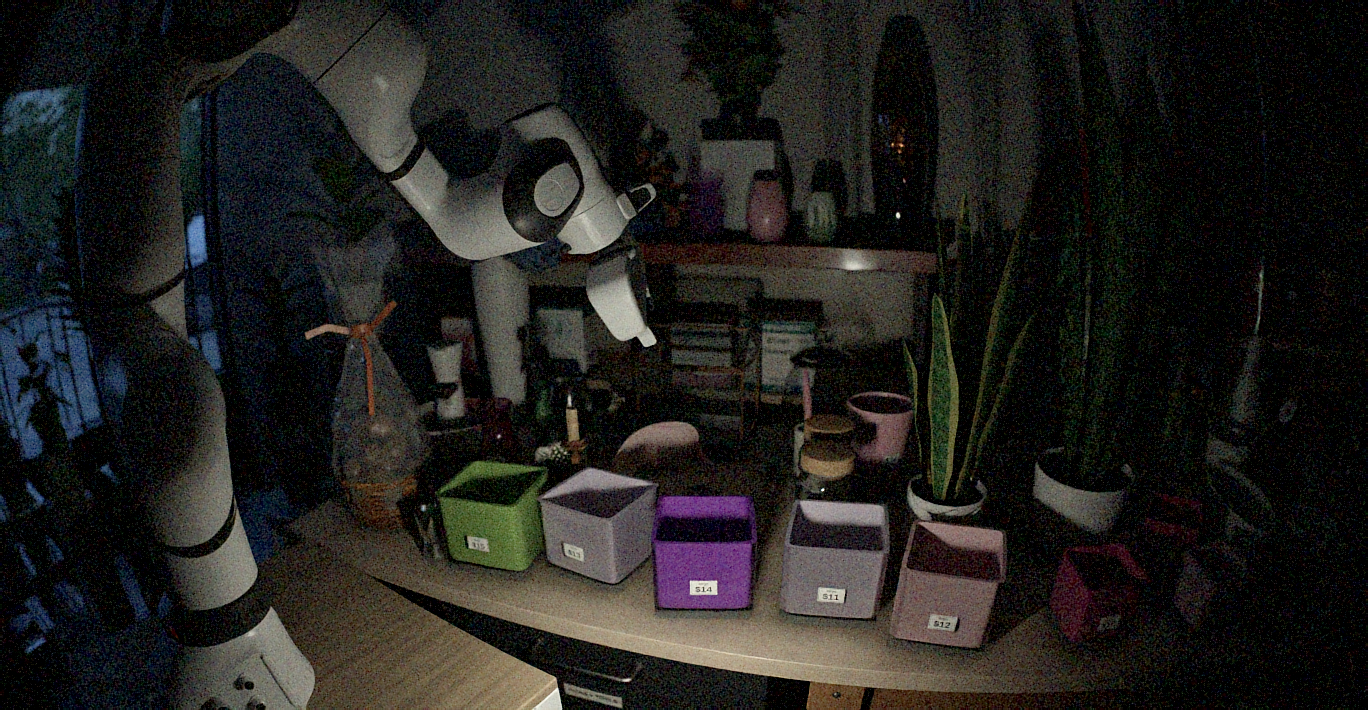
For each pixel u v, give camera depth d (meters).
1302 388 1.099
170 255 0.399
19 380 1.152
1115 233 0.650
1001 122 1.296
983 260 0.790
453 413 1.199
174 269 0.420
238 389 2.936
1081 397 0.803
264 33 0.382
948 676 0.596
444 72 1.716
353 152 1.897
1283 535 0.593
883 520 0.747
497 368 1.329
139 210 0.356
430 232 0.698
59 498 1.299
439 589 0.802
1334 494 0.587
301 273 2.112
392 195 1.884
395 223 1.907
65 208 1.090
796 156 1.482
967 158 1.349
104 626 1.409
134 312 0.408
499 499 0.931
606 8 1.520
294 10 0.398
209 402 0.380
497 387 1.346
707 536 0.833
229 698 0.431
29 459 1.421
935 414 0.730
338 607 0.674
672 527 0.833
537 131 0.665
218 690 0.422
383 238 1.938
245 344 2.346
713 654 0.682
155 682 0.399
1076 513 0.728
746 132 1.347
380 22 0.472
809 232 1.262
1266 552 0.531
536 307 1.519
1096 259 0.717
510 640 0.870
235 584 0.458
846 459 0.826
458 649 0.624
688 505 0.823
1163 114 1.130
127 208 0.346
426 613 0.683
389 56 0.488
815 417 0.973
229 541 0.456
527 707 0.553
